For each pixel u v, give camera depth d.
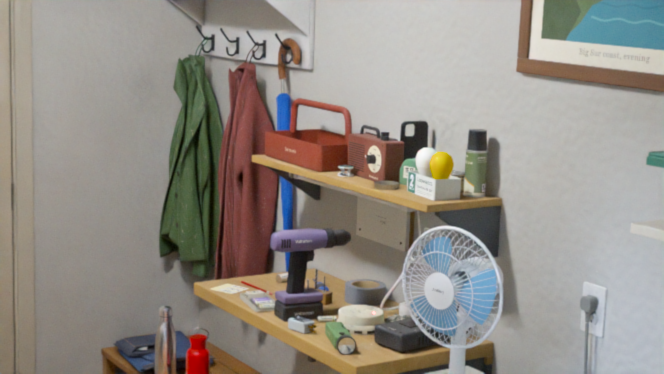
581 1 2.560
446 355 2.824
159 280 4.232
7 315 3.950
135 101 4.068
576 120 2.611
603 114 2.540
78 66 3.934
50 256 3.989
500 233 2.856
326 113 3.498
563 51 2.617
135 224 4.144
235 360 4.037
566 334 2.682
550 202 2.699
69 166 3.974
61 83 3.911
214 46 4.054
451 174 2.900
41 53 3.857
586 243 2.609
